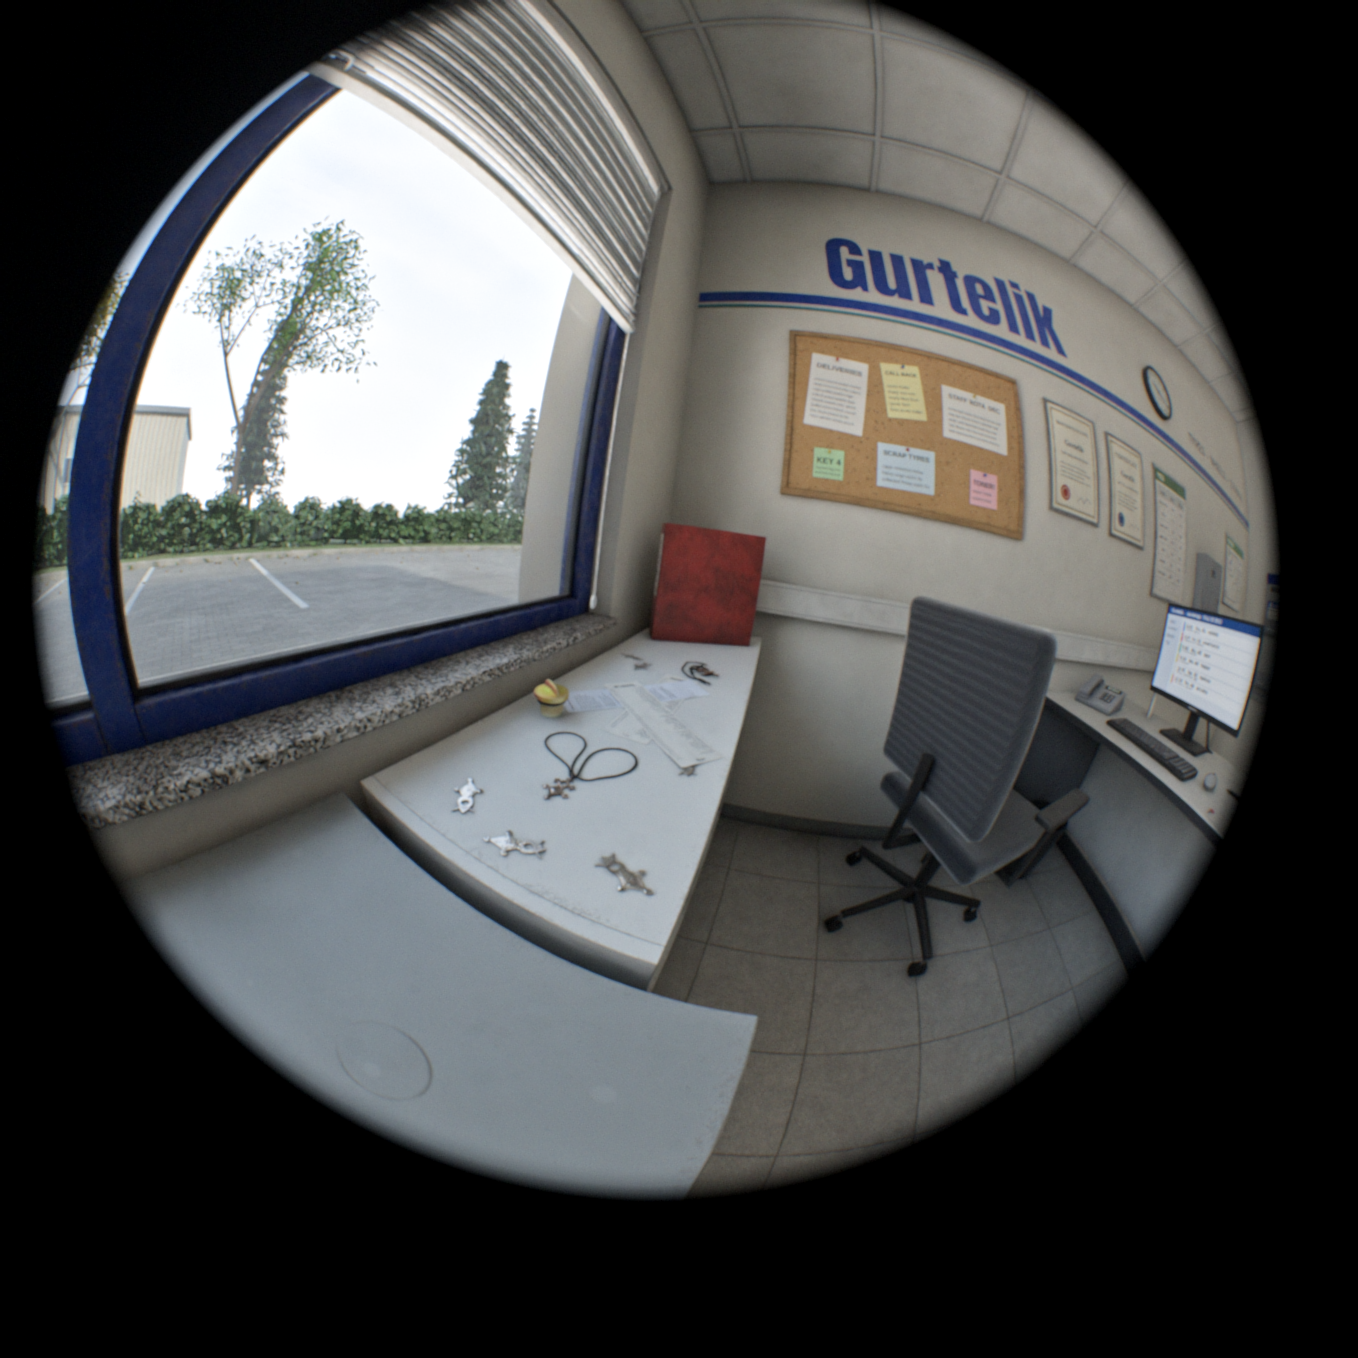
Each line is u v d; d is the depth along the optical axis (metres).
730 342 1.111
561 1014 0.102
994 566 0.874
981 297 0.724
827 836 1.116
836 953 0.568
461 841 0.238
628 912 0.201
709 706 0.608
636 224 0.655
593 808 0.326
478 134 0.185
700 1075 0.060
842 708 1.093
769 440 1.108
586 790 0.353
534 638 0.643
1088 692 0.598
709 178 0.976
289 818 0.164
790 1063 0.228
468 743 0.392
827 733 1.114
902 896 0.648
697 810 0.340
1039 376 0.691
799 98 0.371
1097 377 0.532
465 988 0.101
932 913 0.605
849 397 0.989
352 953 0.085
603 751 0.437
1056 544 0.759
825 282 0.958
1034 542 0.800
